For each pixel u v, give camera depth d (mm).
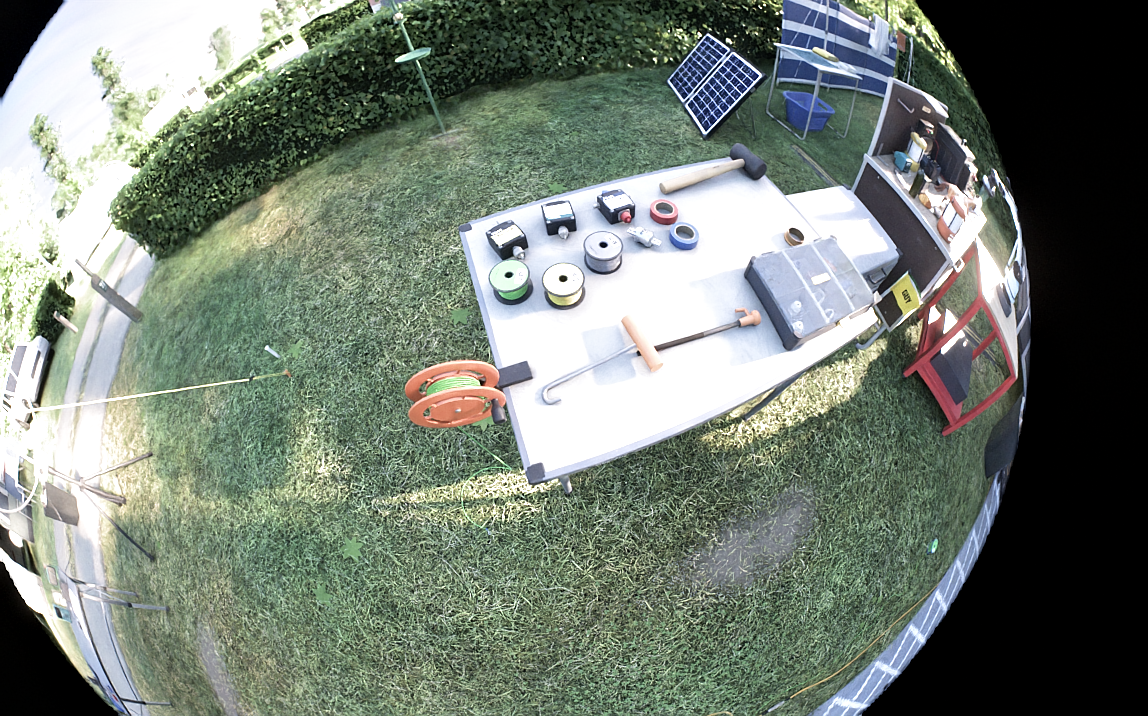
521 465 1180
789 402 999
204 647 877
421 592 997
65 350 3584
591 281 622
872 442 786
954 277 554
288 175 2742
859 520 665
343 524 1176
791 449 932
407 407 1373
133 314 2393
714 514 922
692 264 591
